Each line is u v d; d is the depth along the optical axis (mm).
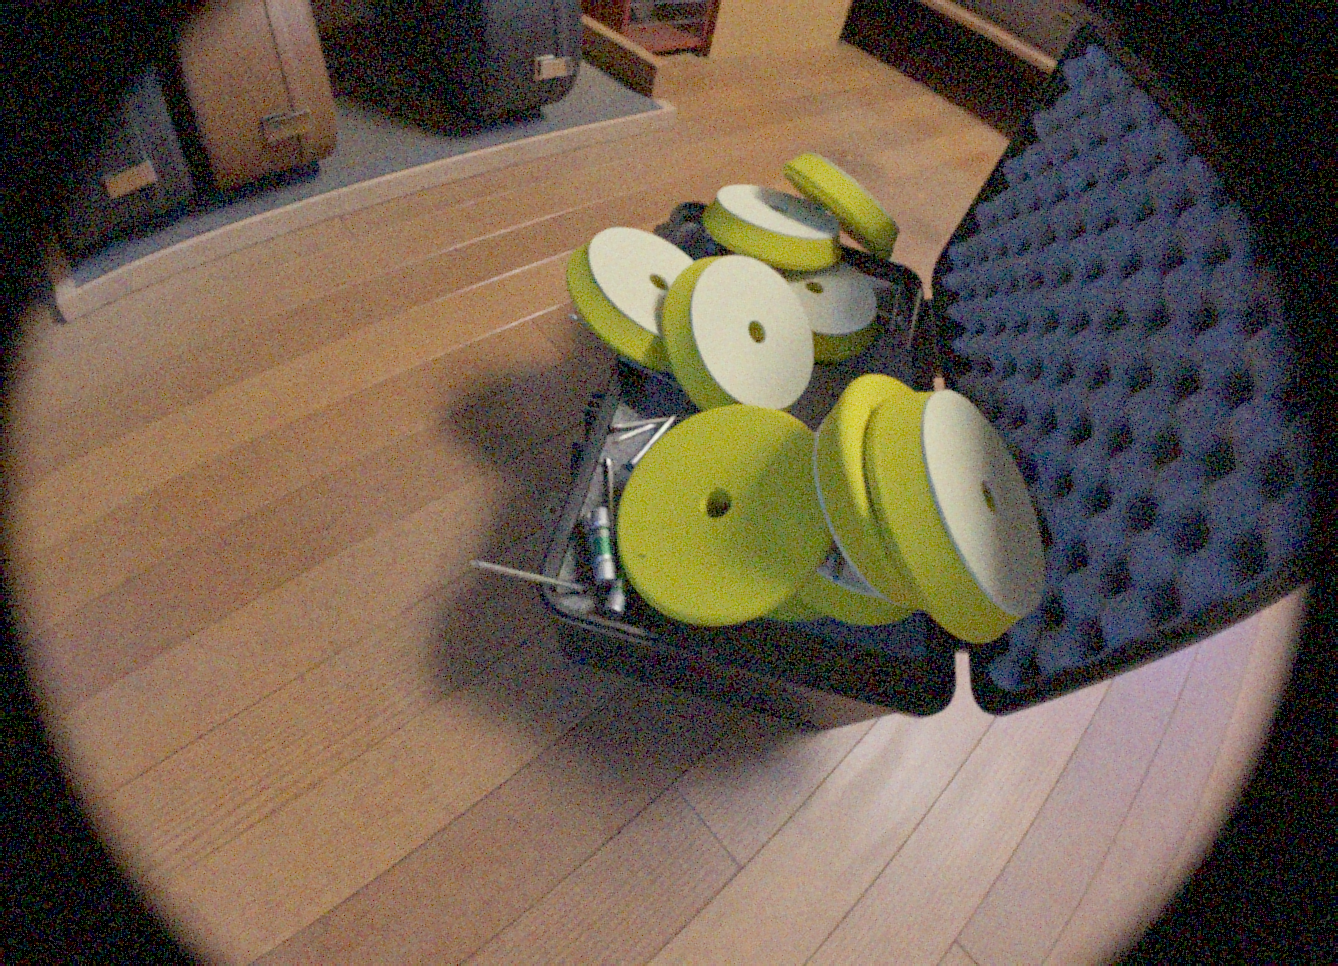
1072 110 424
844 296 559
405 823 402
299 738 418
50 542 451
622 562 375
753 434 370
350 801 402
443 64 801
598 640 403
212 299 636
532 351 672
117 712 395
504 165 867
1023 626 347
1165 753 526
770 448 359
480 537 535
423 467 565
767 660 384
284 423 564
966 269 561
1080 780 499
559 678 479
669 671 431
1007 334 463
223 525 496
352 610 479
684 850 424
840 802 461
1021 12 1245
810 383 534
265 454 542
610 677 487
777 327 478
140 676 414
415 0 771
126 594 445
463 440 589
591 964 373
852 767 478
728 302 453
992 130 1367
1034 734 518
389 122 829
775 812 449
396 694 450
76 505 475
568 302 729
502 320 691
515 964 365
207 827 370
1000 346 460
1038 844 462
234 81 534
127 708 399
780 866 428
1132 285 314
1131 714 545
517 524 549
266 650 447
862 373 555
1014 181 508
